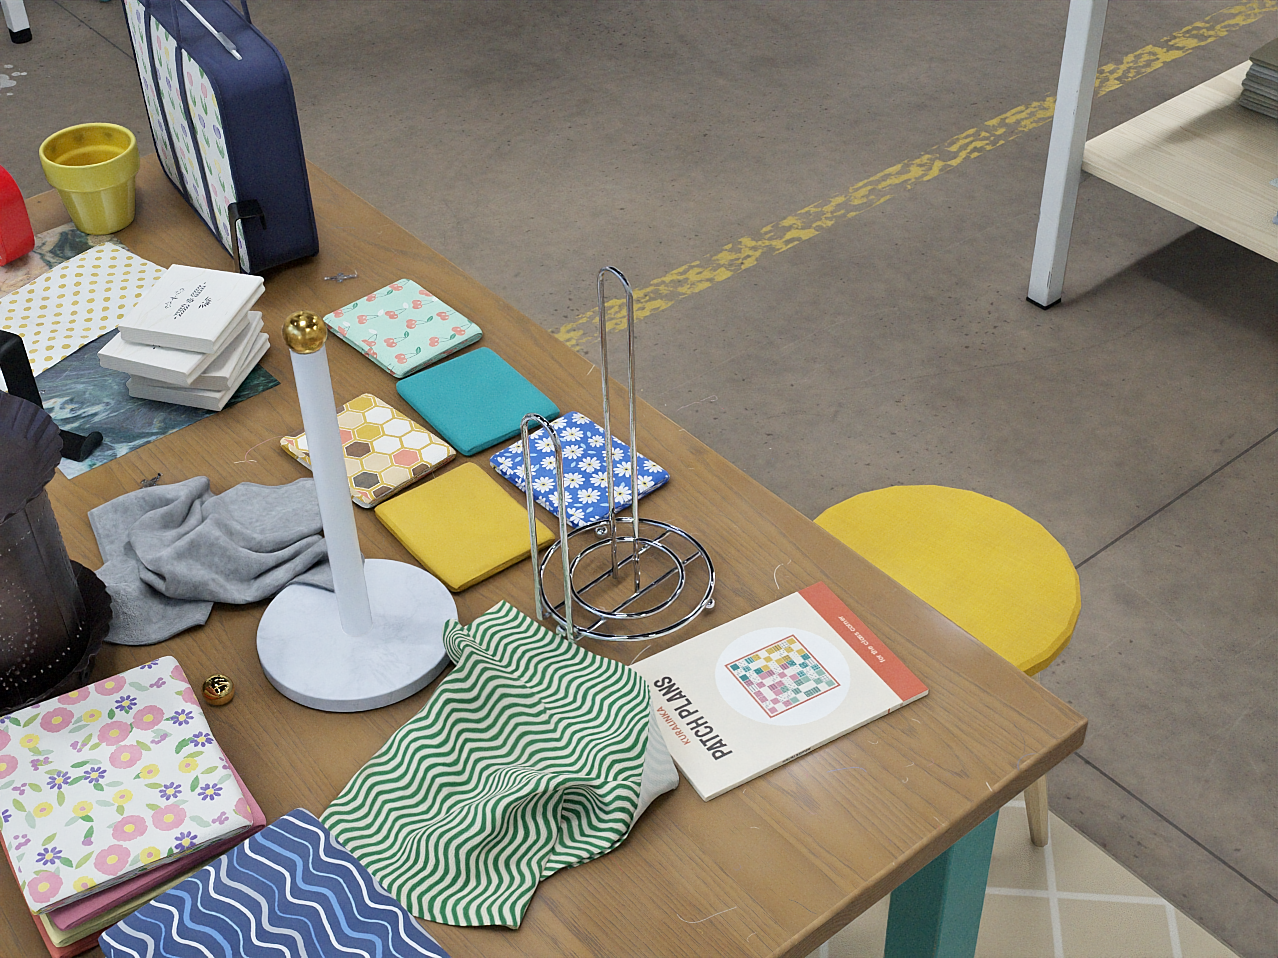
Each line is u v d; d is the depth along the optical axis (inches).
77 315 71.01
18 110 148.93
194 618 56.68
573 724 53.21
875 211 133.29
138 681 51.95
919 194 135.11
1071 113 112.76
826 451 110.76
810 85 149.56
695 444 63.80
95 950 47.27
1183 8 159.84
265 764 52.29
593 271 127.57
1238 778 89.39
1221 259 127.12
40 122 147.17
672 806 50.73
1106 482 107.84
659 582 57.43
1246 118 120.19
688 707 53.42
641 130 143.97
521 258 129.13
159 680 51.95
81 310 71.26
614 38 157.39
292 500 61.50
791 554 59.07
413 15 161.99
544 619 56.24
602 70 152.53
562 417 64.42
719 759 51.77
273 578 57.43
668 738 52.46
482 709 52.52
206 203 74.40
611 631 56.37
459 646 53.34
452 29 159.51
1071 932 82.12
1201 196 112.28
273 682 54.48
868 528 76.28
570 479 61.58
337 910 44.05
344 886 44.62
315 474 51.32
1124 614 98.82
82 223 75.50
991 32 156.79
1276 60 118.10
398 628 55.75
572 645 55.79
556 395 66.29
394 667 54.41
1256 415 112.75
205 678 55.11
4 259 73.31
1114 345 119.07
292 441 63.59
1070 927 82.34
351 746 52.77
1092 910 83.06
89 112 148.39
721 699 53.65
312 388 49.10
